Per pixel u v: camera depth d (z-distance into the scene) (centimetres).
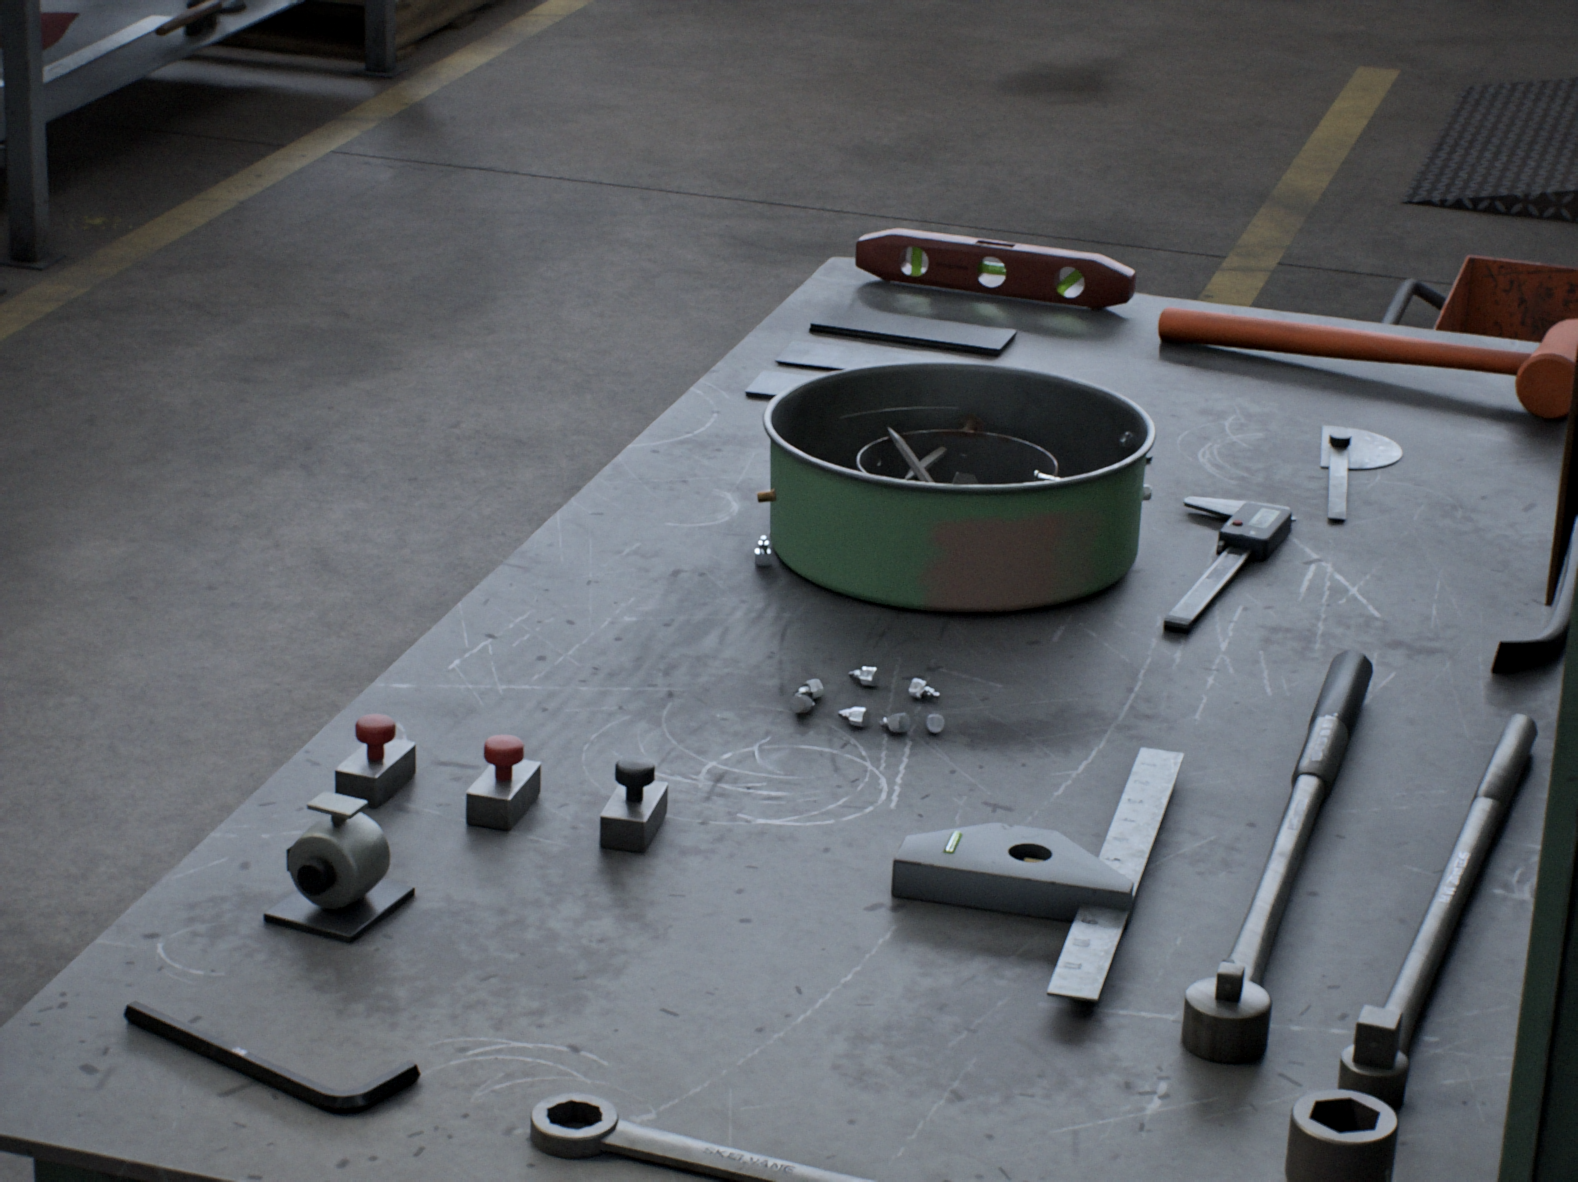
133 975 173.2
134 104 694.0
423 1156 158.5
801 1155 159.8
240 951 176.0
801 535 224.1
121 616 450.3
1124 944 180.3
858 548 220.7
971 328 274.9
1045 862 183.8
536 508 492.4
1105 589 226.2
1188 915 183.6
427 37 756.9
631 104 708.9
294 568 467.9
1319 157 690.2
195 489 494.3
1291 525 238.4
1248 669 214.7
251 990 172.3
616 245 615.0
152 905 180.2
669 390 542.5
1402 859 190.8
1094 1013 173.3
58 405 525.3
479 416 527.8
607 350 559.8
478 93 712.6
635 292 589.5
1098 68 753.7
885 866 187.7
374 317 571.3
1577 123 702.0
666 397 539.3
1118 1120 163.8
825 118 704.2
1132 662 215.1
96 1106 161.4
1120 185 665.1
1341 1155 151.5
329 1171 157.0
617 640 215.2
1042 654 215.7
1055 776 199.1
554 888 183.8
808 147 682.5
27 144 582.9
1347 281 611.5
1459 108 730.3
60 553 469.7
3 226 611.8
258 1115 161.2
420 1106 162.6
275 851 186.5
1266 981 177.1
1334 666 210.0
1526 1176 137.4
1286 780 199.8
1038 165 676.5
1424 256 628.0
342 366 547.4
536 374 547.3
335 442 514.7
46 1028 168.0
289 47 740.4
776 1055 168.3
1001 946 179.6
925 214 641.1
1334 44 784.2
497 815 189.6
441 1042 168.2
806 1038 169.9
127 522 481.3
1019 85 736.6
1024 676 212.4
